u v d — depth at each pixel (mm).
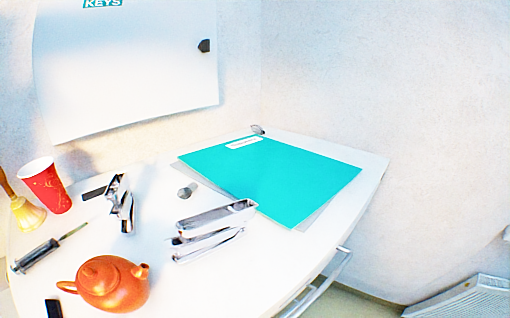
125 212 221
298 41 490
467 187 330
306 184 333
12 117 184
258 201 291
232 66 536
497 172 257
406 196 469
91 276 97
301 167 389
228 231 210
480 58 204
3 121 168
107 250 186
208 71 397
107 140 368
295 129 641
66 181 314
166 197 308
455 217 367
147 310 116
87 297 82
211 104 441
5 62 123
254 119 700
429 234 437
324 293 826
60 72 189
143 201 293
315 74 511
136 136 419
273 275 178
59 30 148
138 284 118
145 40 269
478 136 282
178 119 487
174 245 184
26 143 224
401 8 266
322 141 553
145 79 308
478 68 221
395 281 571
